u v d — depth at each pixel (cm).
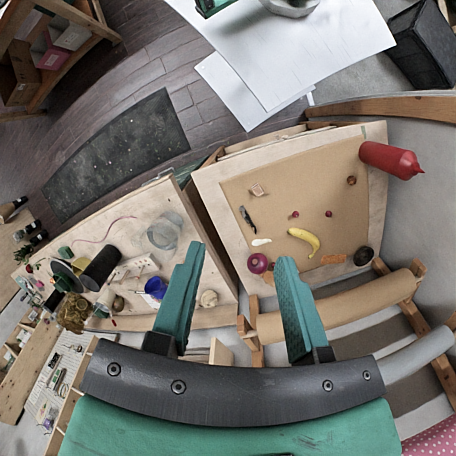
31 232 148.5
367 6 19.2
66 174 133.9
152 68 94.1
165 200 56.8
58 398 45.4
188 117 116.9
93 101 101.5
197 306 88.3
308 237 60.3
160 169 138.1
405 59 65.2
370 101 45.9
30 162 120.6
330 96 104.6
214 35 29.8
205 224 74.0
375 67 84.6
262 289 79.8
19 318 103.6
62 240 67.3
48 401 42.1
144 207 58.1
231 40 30.7
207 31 29.0
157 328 6.3
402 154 29.6
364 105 50.4
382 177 50.4
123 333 90.0
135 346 79.9
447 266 31.4
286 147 47.7
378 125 41.3
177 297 7.9
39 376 57.3
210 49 89.2
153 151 129.4
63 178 135.9
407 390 27.1
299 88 37.3
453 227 28.1
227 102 110.5
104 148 124.7
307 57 32.3
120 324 94.1
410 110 30.5
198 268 9.9
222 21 27.4
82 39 53.2
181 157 133.4
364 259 65.0
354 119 63.0
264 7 24.7
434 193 33.6
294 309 8.9
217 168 51.4
